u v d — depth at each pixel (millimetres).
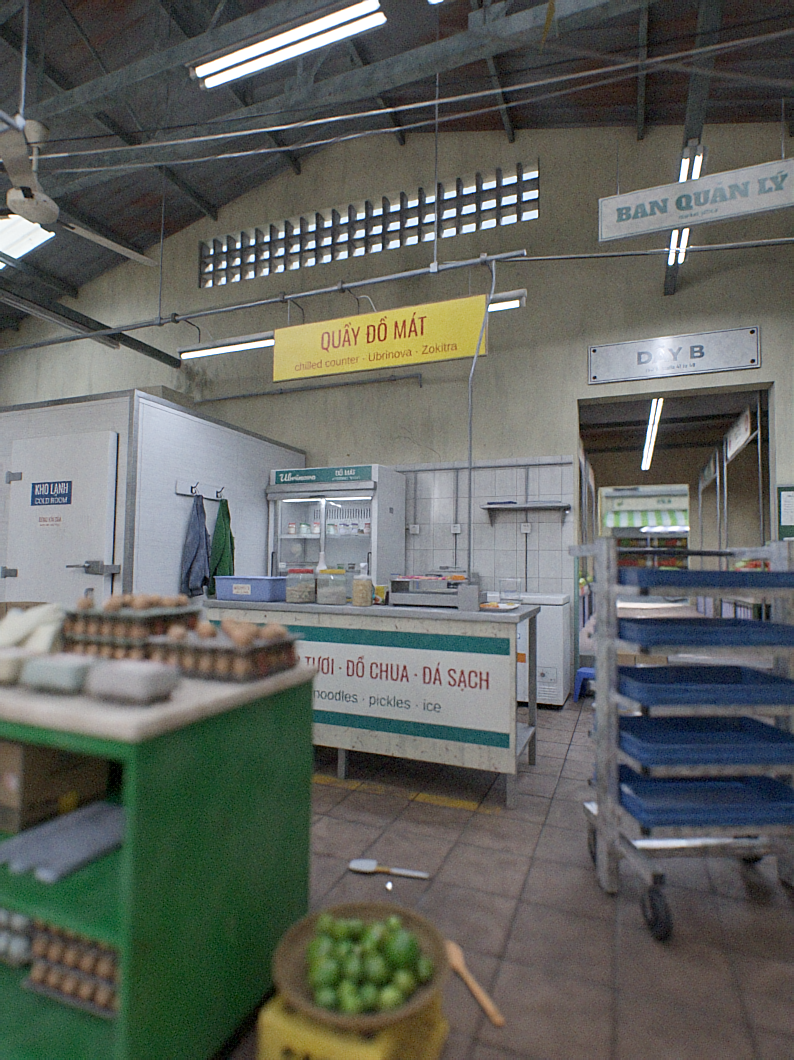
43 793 1463
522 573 5187
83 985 1274
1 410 4512
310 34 2462
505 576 5244
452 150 5669
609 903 1870
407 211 5868
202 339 6737
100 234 6572
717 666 2205
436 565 5499
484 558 5326
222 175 6289
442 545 5487
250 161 6188
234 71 2610
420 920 1368
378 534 4998
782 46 3984
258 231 6577
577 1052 1294
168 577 4277
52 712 1059
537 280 5282
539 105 5061
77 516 4026
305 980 1228
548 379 5197
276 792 1400
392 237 5986
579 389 5090
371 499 5050
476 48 2762
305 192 6299
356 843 2249
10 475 4296
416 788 2810
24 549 4213
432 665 2755
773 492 4585
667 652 1786
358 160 6067
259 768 1336
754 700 1820
